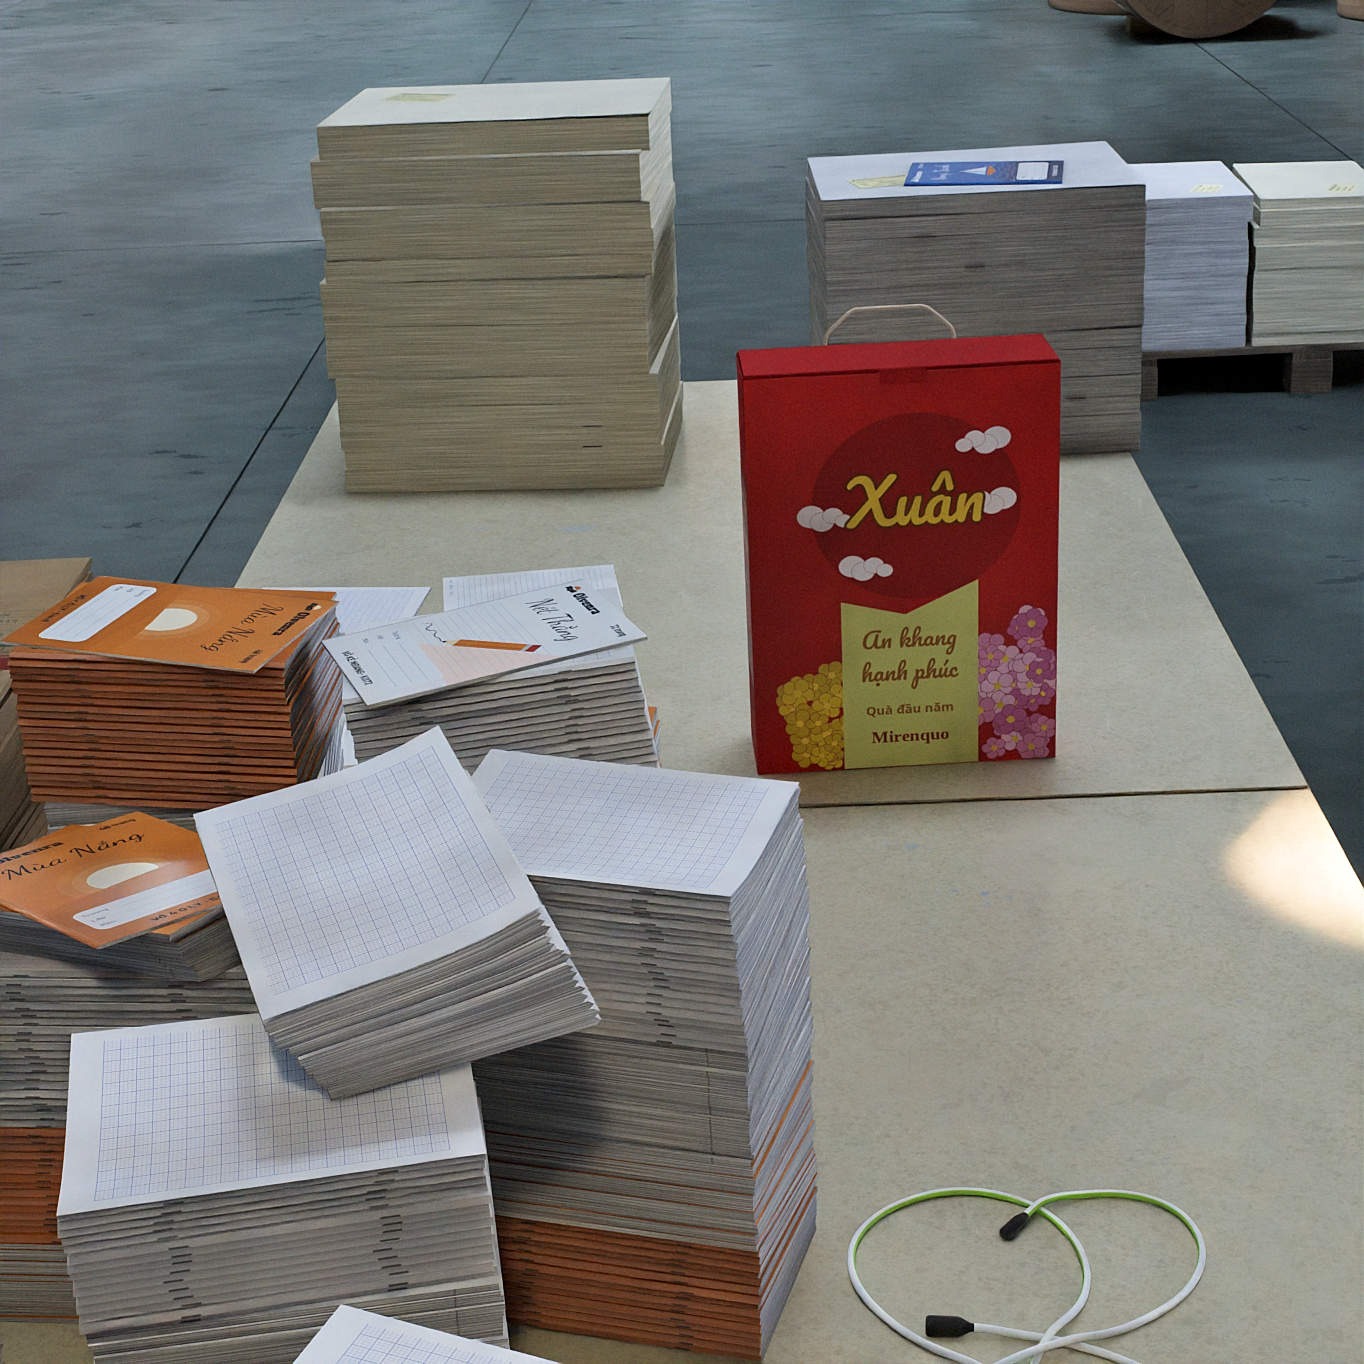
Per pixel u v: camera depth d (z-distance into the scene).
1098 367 3.663
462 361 3.613
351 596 3.256
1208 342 6.588
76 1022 1.711
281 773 2.008
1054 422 2.528
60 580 3.282
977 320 3.629
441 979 1.387
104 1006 1.702
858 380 2.501
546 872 1.600
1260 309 6.558
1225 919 2.317
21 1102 1.739
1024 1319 1.766
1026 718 2.660
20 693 2.015
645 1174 1.693
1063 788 2.605
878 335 3.631
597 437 3.635
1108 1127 1.994
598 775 1.732
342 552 3.441
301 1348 1.395
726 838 1.643
